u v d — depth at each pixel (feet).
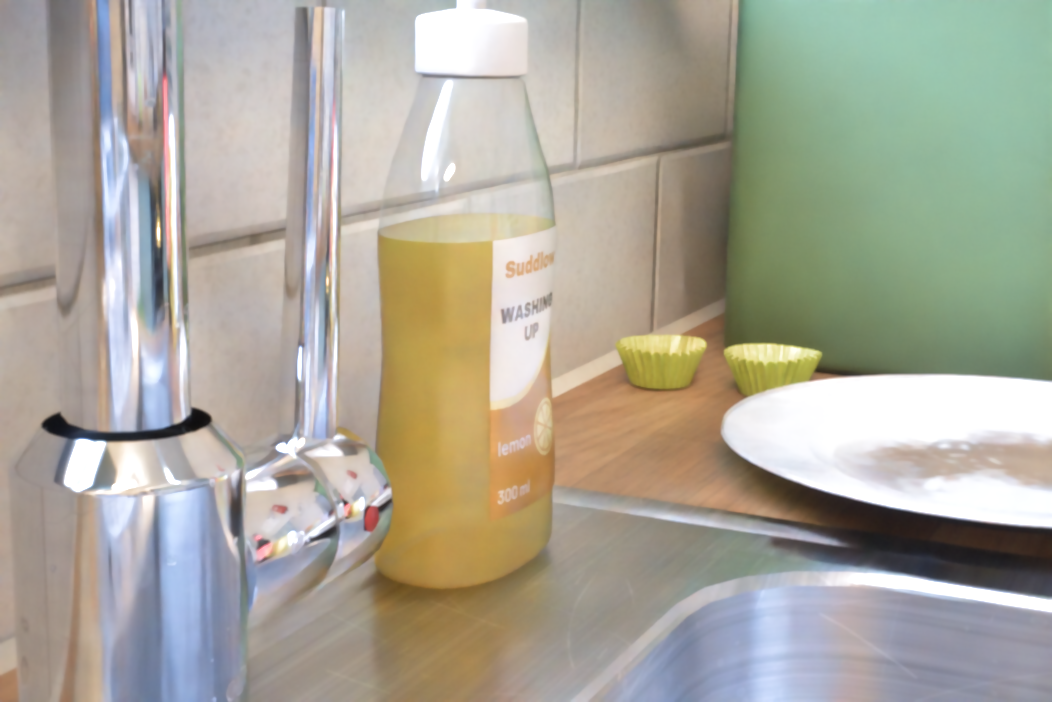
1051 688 1.503
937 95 2.292
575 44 2.258
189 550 0.953
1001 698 1.522
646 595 1.495
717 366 2.480
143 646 0.951
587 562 1.580
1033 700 1.511
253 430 1.640
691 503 1.799
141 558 0.940
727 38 2.840
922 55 2.291
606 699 1.310
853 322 2.401
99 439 1.056
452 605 1.461
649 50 2.512
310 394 1.154
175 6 0.932
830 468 1.824
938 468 1.883
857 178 2.362
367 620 1.422
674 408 2.218
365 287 1.810
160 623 0.951
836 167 2.373
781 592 1.558
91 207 0.929
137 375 0.950
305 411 1.155
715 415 2.185
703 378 2.399
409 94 1.855
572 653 1.359
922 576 1.560
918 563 1.596
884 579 1.560
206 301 1.546
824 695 1.575
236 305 1.591
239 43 1.551
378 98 1.794
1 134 1.280
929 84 2.294
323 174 1.135
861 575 1.566
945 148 2.299
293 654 1.345
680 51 2.635
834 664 1.572
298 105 1.131
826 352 2.427
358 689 1.280
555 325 2.295
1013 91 2.246
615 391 2.308
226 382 1.589
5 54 1.275
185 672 0.965
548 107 2.199
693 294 2.816
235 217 1.574
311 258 1.141
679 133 2.670
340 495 1.130
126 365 0.947
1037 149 2.245
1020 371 2.306
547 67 2.183
